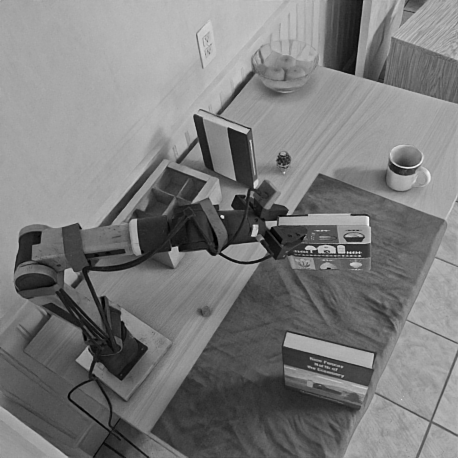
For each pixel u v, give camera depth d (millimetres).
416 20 2027
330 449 987
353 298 1163
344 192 1339
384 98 1524
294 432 1012
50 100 1015
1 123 937
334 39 2258
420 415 1718
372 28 2073
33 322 1225
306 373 943
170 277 1251
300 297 1180
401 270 1190
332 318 1141
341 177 1370
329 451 985
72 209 1198
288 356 899
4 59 891
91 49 1056
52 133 1053
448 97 2007
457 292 1955
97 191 1252
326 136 1462
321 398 1038
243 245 1281
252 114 1549
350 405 1017
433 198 1298
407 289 1160
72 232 785
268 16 1662
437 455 1643
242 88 1687
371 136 1443
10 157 984
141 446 1761
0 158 965
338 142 1444
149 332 1156
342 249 980
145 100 1277
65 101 1050
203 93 1491
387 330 1110
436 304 1936
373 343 1098
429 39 1951
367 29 2004
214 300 1201
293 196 1352
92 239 781
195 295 1215
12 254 1087
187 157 1477
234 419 1039
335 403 1035
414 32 1986
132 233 772
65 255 765
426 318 1909
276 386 1068
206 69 1464
